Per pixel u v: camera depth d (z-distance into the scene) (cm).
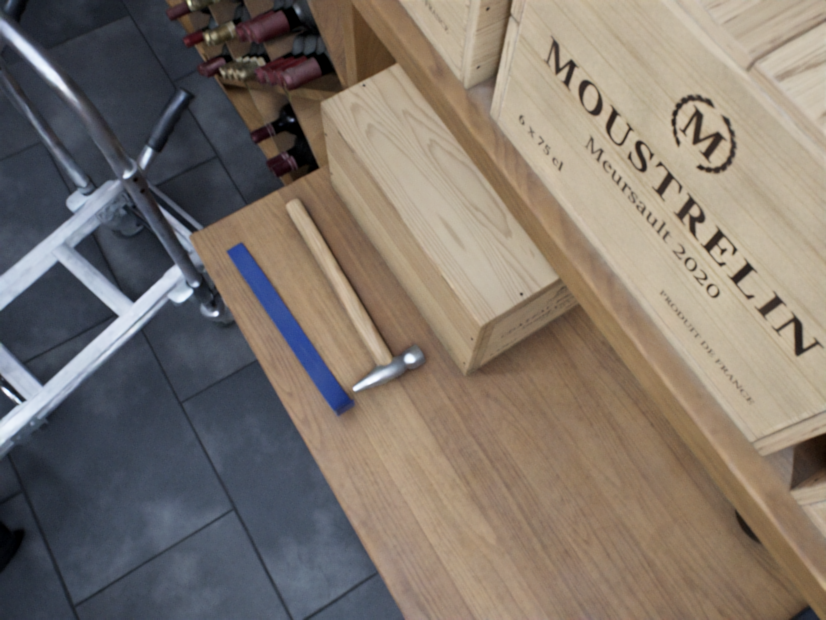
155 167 208.6
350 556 170.8
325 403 92.0
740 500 40.9
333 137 89.2
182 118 214.9
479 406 92.2
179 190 206.1
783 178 28.6
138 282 195.6
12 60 221.4
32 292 194.0
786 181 28.6
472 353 84.9
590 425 91.5
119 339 163.3
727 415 41.0
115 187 174.3
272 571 169.3
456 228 80.6
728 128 29.8
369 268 99.0
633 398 92.9
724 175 31.4
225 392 184.8
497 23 44.4
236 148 211.5
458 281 78.2
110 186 174.1
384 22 51.5
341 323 96.0
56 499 174.6
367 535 86.3
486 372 93.9
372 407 91.9
